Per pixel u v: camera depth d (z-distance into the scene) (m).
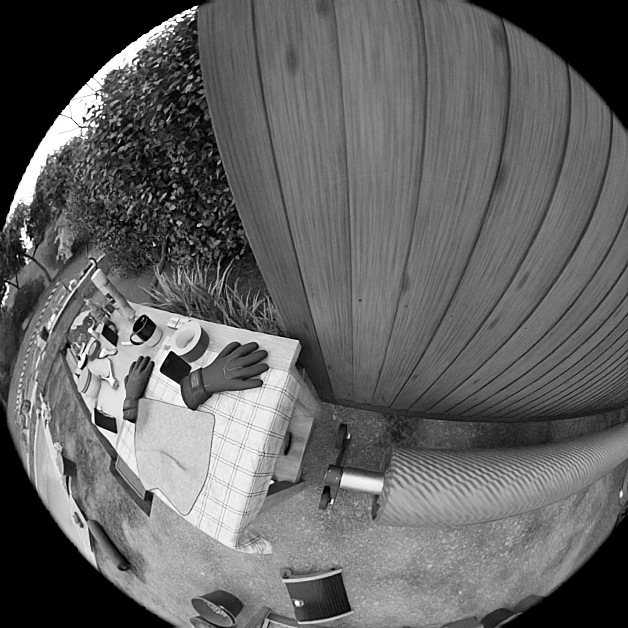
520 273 0.280
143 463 0.330
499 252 0.271
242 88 0.142
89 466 0.699
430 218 0.269
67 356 1.802
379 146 0.205
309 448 1.116
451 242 0.291
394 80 0.125
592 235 0.150
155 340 0.571
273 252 0.395
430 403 0.917
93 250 5.665
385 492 0.496
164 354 0.555
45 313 3.235
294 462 0.896
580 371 0.427
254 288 1.977
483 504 0.385
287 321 0.592
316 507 0.891
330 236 0.344
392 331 0.515
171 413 0.434
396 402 0.981
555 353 0.403
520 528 0.526
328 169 0.248
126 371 0.516
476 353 0.507
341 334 0.588
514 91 0.071
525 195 0.182
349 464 1.045
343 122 0.188
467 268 0.315
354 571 0.598
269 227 0.347
